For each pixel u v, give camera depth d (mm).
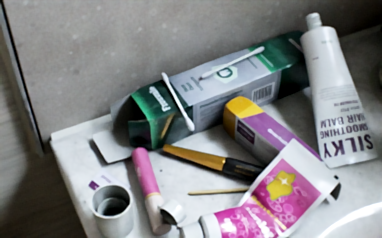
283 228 462
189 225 445
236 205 470
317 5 590
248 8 549
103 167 519
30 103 508
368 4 626
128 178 510
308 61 536
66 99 521
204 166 520
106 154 521
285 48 569
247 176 501
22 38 456
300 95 584
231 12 542
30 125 519
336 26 626
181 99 519
